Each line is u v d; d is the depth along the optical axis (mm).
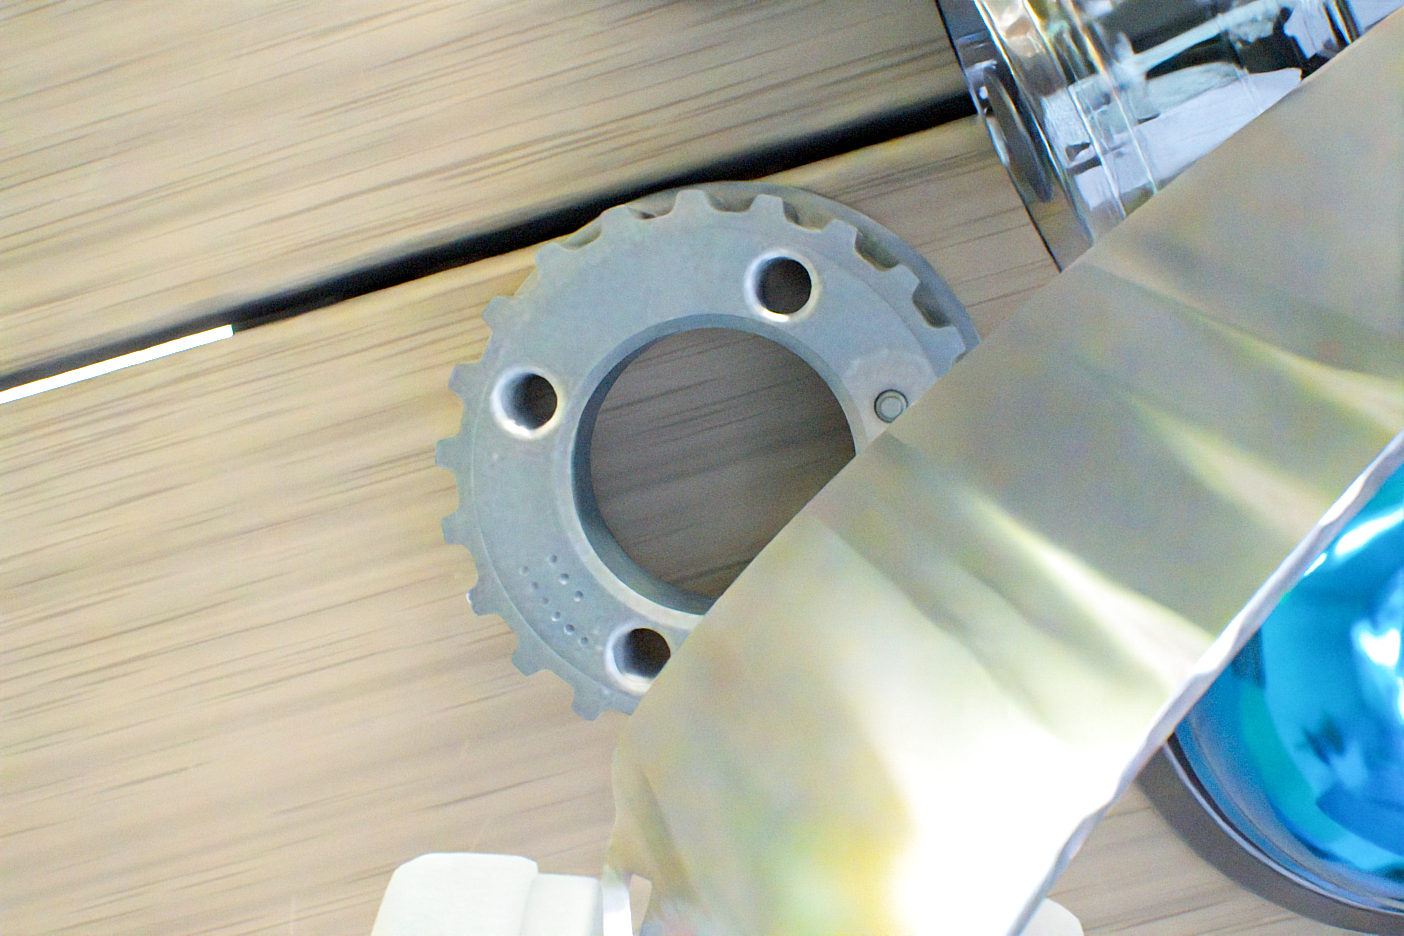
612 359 267
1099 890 295
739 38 292
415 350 298
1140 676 91
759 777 109
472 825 302
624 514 297
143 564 304
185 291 301
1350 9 228
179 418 302
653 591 276
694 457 296
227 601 303
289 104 298
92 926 308
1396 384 92
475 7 295
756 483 295
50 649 306
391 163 297
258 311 318
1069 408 108
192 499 303
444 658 301
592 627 269
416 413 299
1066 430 106
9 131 302
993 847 91
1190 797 279
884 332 263
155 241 301
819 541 117
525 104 295
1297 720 247
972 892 90
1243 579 90
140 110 300
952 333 262
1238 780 258
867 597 110
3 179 302
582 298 266
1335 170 107
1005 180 289
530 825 301
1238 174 112
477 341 297
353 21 296
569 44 294
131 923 308
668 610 269
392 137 297
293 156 298
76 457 304
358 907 304
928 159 290
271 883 305
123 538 304
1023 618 99
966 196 290
